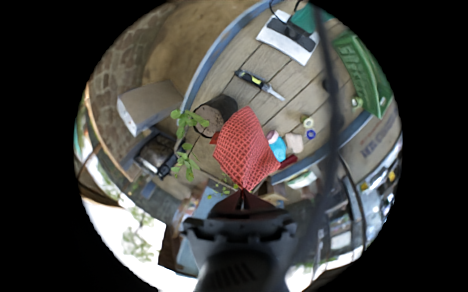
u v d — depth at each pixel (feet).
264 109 1.323
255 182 0.546
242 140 0.557
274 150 1.637
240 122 0.643
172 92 3.280
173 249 3.913
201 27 1.521
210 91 1.271
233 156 0.522
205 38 1.936
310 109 1.139
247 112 0.745
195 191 11.800
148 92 2.237
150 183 16.999
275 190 4.754
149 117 2.255
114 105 1.962
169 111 3.531
